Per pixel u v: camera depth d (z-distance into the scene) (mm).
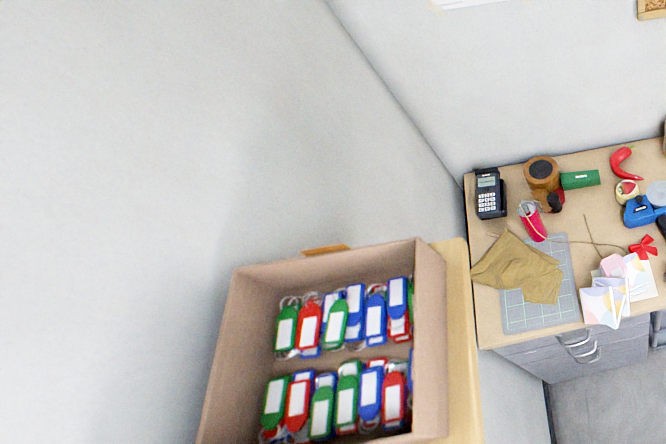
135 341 317
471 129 1049
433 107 963
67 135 304
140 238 337
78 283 291
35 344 262
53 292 277
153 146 365
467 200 1141
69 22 322
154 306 336
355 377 389
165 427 324
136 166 347
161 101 381
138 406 309
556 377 1629
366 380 385
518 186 1160
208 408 336
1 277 254
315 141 595
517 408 1302
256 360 388
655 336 1539
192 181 393
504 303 1013
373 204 715
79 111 315
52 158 292
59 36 314
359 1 727
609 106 1091
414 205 883
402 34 796
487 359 1124
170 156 378
